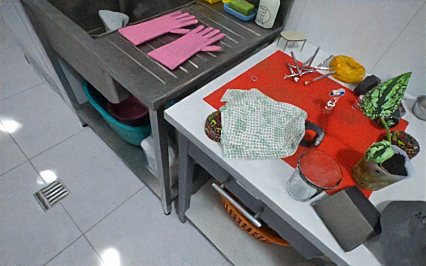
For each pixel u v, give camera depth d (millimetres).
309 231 441
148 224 1263
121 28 756
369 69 778
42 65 1428
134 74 625
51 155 1449
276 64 750
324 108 629
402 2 636
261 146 529
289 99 654
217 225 1110
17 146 1461
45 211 1249
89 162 1447
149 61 674
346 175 520
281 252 1067
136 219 1272
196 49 709
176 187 1226
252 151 524
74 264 1117
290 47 828
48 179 1355
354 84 735
